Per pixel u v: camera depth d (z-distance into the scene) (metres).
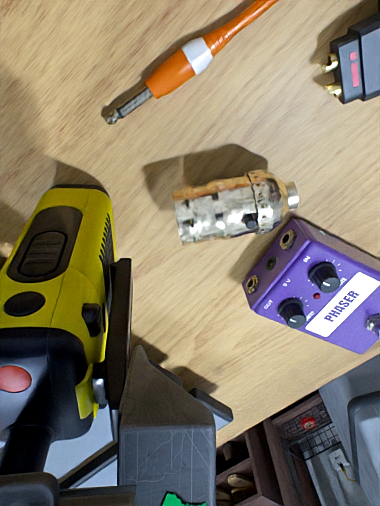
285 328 0.328
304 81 0.216
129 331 0.173
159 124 0.219
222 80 0.210
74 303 0.137
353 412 0.847
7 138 0.213
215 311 0.307
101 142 0.220
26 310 0.131
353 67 0.197
